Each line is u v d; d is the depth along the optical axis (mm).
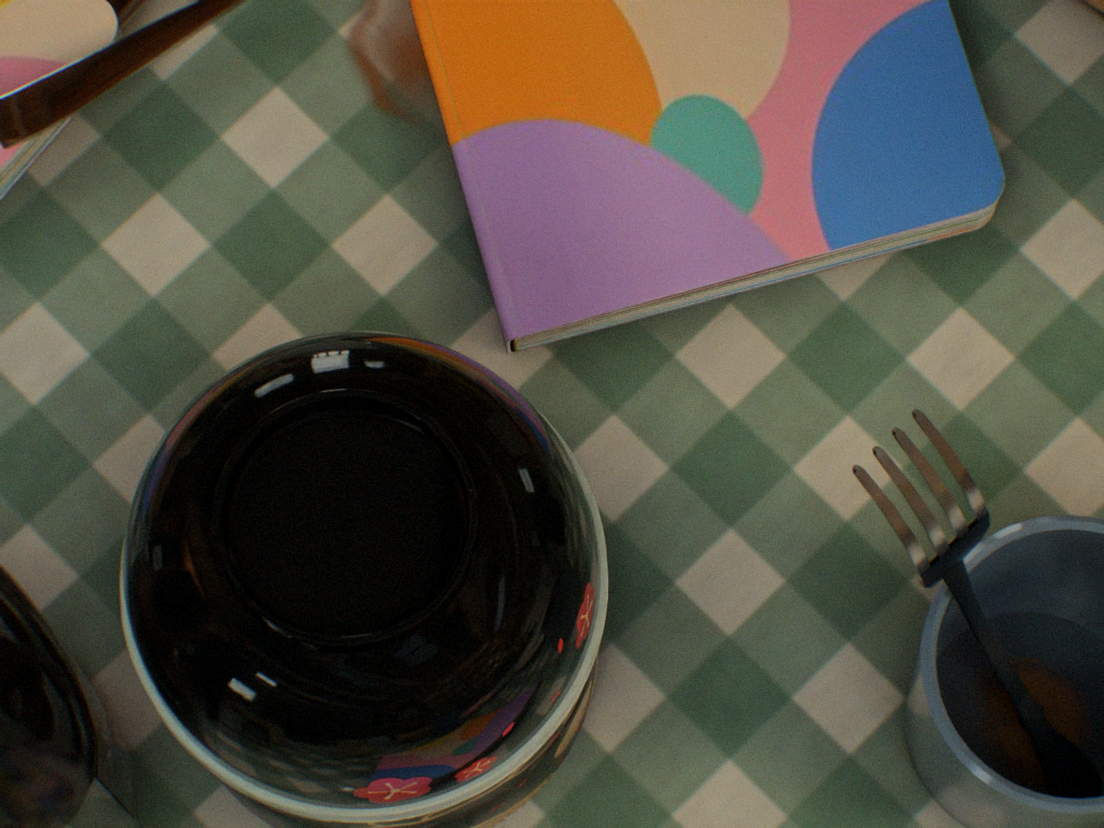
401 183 1022
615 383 1005
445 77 1015
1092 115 1027
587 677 887
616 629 985
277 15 1037
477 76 1014
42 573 990
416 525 829
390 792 853
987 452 998
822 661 982
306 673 821
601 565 885
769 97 1008
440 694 826
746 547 991
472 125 1010
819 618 985
